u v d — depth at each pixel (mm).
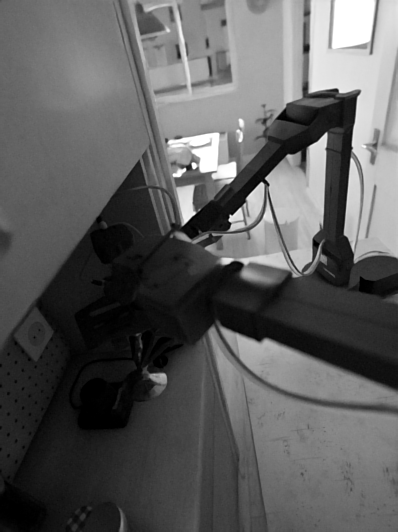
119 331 346
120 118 354
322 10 2256
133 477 526
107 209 530
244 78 4034
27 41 199
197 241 476
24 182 181
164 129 4471
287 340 169
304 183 3575
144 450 559
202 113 4316
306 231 2724
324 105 420
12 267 164
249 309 174
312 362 596
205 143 2927
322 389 549
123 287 276
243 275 199
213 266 209
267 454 479
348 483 431
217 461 770
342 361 149
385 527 387
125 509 490
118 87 359
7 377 559
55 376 692
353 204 2078
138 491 507
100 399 595
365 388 536
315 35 2485
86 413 625
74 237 228
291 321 162
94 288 646
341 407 161
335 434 485
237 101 4202
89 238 569
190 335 199
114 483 524
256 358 627
